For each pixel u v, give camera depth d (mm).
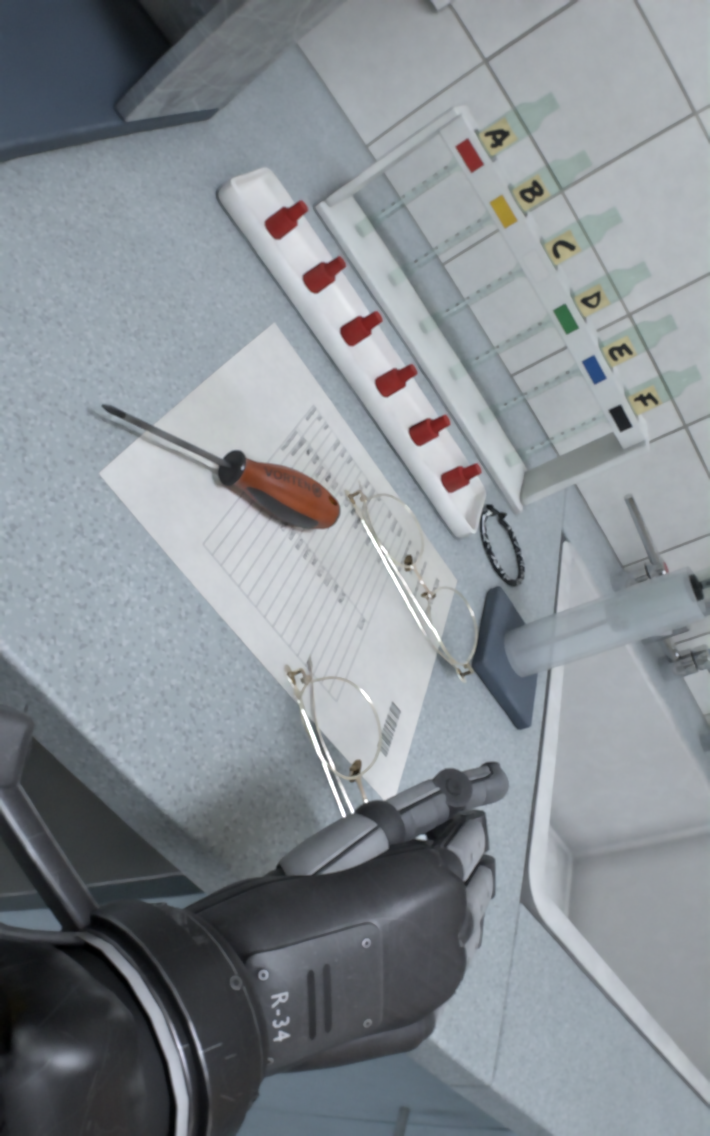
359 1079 575
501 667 513
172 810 268
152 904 177
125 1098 127
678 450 840
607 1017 485
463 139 525
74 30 365
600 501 906
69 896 162
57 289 312
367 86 702
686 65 615
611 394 610
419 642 458
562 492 844
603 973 499
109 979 148
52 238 320
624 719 898
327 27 676
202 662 307
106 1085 123
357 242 595
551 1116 387
